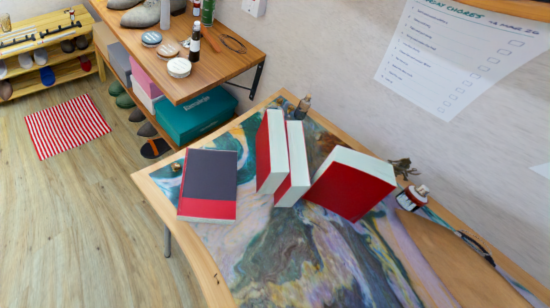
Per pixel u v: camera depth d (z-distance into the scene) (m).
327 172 0.489
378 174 0.433
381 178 0.427
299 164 0.534
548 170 0.459
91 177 1.225
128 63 1.333
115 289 0.844
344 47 0.747
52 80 1.687
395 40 0.601
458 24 0.475
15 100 1.594
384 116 0.651
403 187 0.581
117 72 1.416
